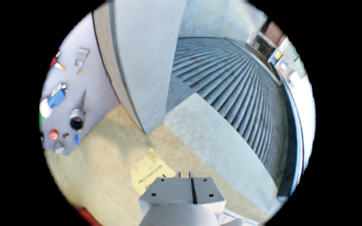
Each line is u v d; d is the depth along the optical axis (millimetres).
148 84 207
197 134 516
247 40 4335
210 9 828
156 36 114
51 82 77
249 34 3441
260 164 491
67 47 68
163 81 243
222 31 1759
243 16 1308
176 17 95
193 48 1141
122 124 467
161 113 408
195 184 124
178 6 72
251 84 1062
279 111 1051
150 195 90
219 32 1739
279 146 719
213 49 1329
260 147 652
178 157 450
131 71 142
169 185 123
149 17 73
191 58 990
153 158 427
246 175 447
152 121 396
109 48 113
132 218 251
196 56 1049
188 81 790
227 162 473
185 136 501
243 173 451
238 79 1007
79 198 185
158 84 237
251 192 388
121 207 271
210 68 959
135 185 352
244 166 473
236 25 1752
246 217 277
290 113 889
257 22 2261
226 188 403
